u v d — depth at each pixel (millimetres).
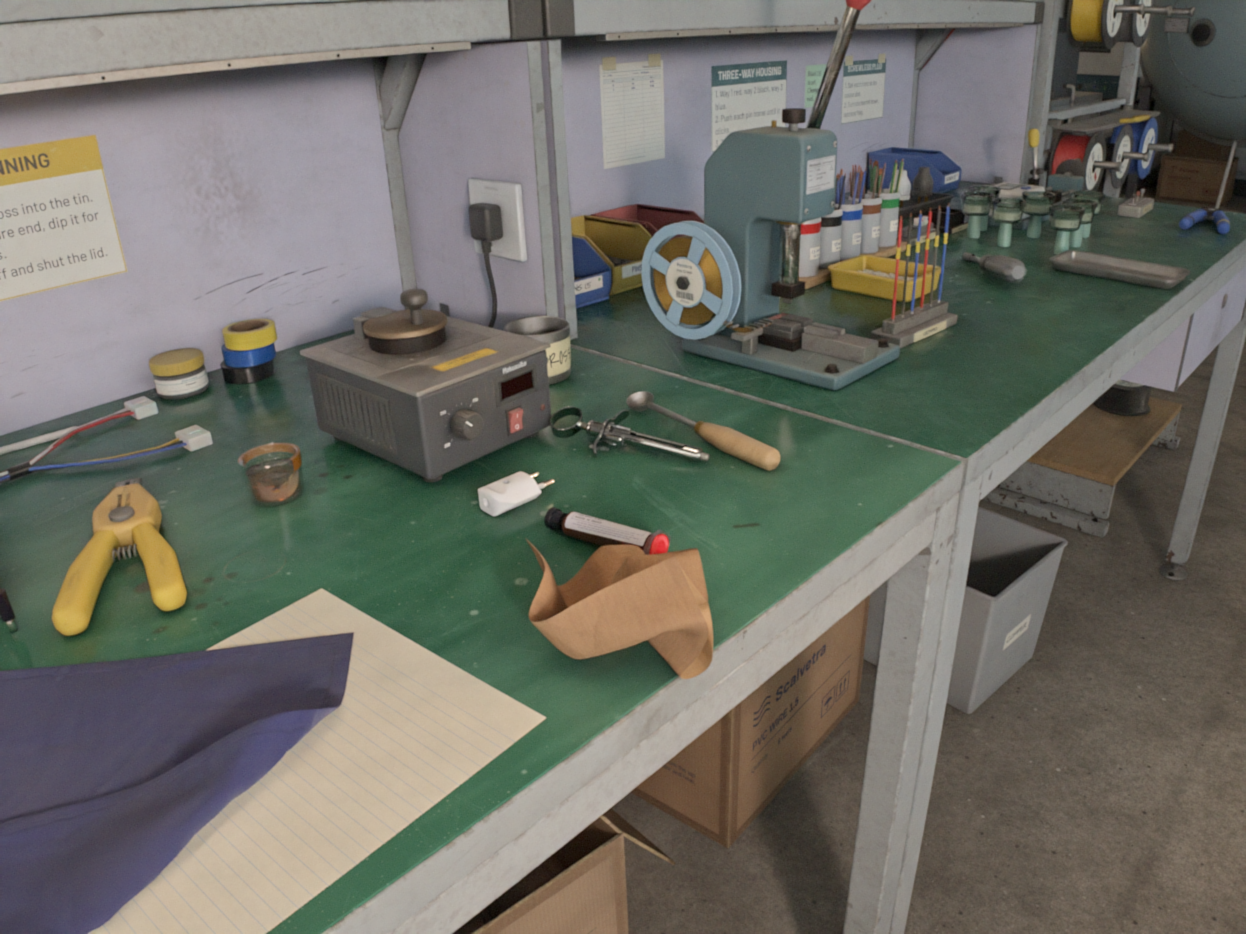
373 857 414
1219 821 1340
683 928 1237
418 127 1086
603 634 508
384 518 705
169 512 726
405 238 1173
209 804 426
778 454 750
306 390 963
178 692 521
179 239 967
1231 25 3529
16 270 859
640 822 1413
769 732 1359
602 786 500
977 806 1406
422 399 713
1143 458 2466
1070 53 4196
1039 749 1508
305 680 529
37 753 475
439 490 744
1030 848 1325
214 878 403
